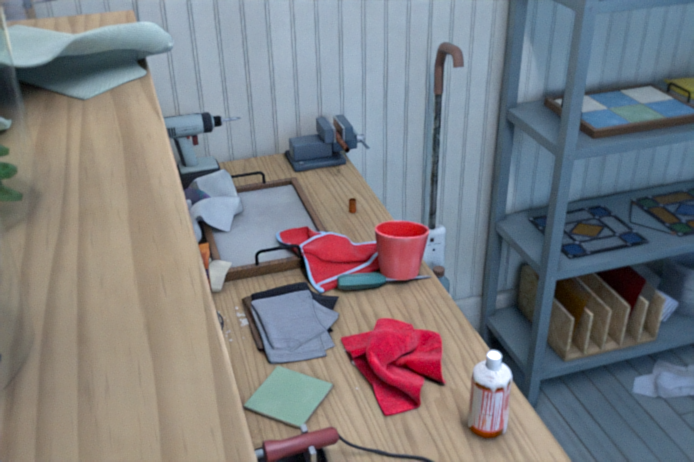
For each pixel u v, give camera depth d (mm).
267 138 2086
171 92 1942
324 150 1990
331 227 1722
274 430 1192
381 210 1785
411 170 2281
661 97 2202
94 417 225
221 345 253
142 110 432
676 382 2486
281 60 1988
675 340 2475
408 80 2129
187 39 1888
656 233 2323
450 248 2477
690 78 2351
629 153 2508
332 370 1309
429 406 1231
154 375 240
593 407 2416
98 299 276
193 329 260
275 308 1419
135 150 386
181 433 219
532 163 2406
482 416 1146
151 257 299
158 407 228
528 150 2376
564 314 2340
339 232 1703
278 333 1366
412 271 1510
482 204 2427
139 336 257
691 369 2533
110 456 212
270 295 1459
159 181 356
